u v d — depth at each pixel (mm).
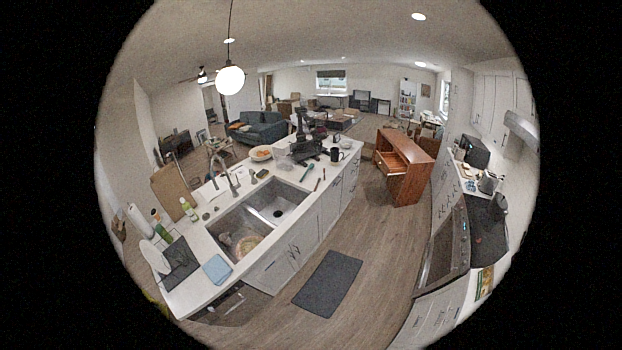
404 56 2856
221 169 2985
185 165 3145
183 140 3454
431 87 4795
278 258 807
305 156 1450
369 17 1051
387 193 2221
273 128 3434
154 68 839
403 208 1894
